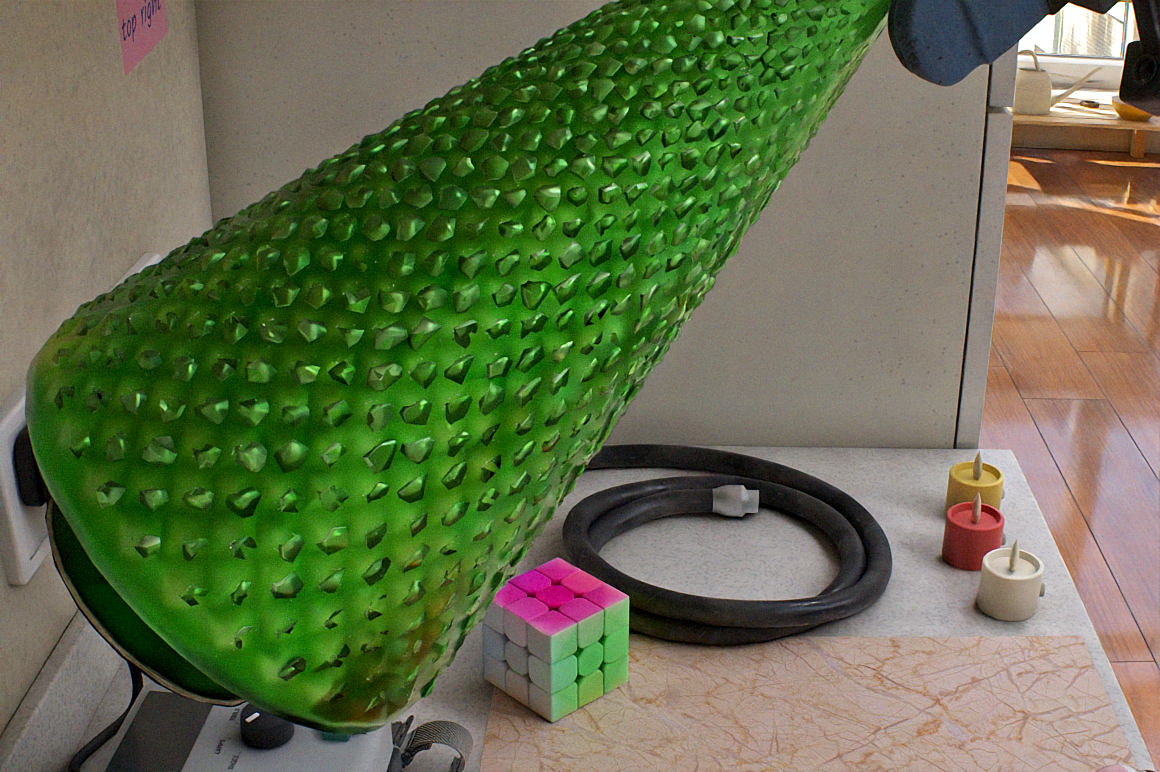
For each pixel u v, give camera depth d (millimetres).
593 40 417
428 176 410
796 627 821
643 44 408
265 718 624
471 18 942
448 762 726
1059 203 4569
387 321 400
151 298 429
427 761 726
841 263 999
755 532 941
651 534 939
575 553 862
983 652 808
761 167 420
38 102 696
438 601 431
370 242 406
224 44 955
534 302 404
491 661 779
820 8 407
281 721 623
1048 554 909
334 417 399
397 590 419
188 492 396
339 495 402
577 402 423
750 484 971
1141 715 2118
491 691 783
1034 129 5174
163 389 404
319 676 419
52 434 412
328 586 407
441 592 431
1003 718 751
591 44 414
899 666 798
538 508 443
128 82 825
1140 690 2177
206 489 398
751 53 406
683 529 945
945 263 996
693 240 419
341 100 968
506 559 446
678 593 813
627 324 419
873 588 843
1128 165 5023
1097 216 4447
